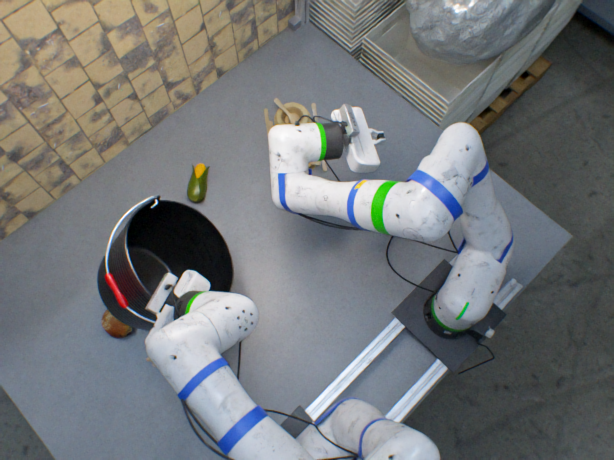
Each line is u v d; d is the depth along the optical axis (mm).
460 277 1427
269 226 1784
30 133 1532
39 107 1490
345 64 2028
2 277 1714
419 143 1904
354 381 1602
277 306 1685
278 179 1404
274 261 1739
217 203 1813
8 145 1505
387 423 1022
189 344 984
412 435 923
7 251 1746
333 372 1612
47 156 1643
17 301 1686
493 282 1420
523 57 2517
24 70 1374
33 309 1677
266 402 1579
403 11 2297
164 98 1852
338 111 1510
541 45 2617
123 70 1621
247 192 1829
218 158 1877
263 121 1933
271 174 1424
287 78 2003
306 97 1972
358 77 2006
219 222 1788
